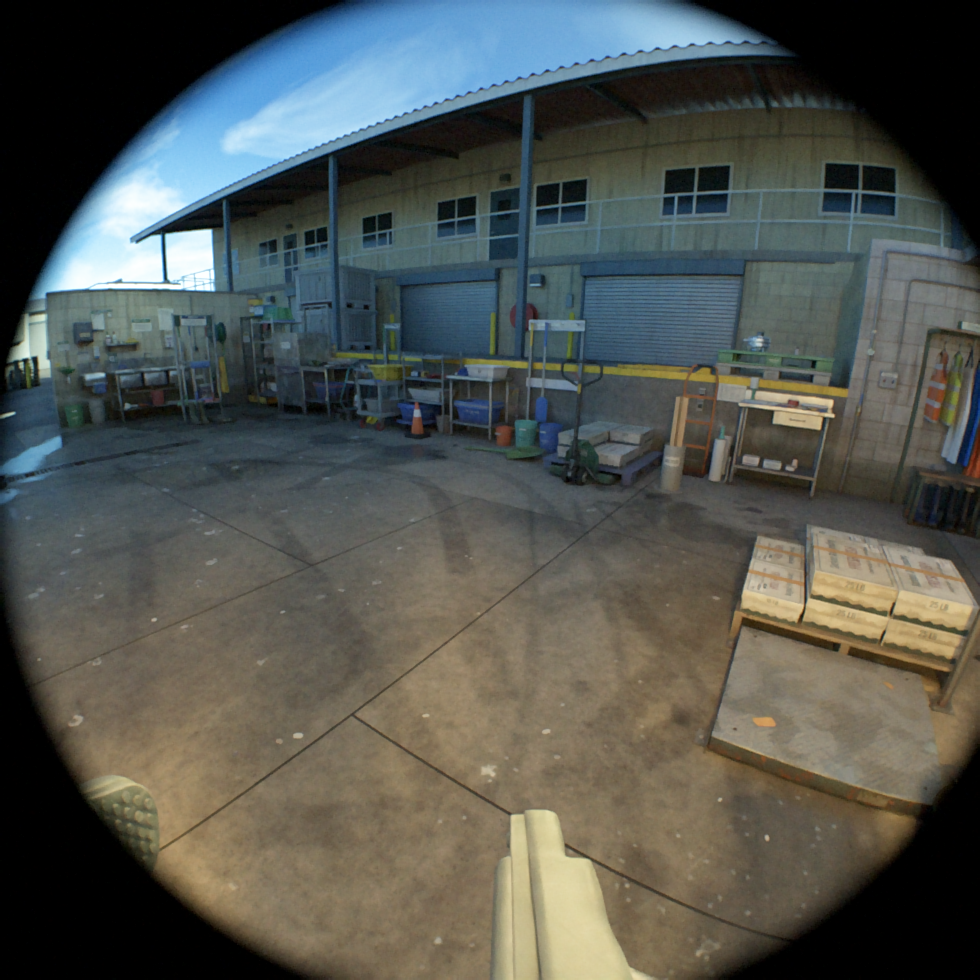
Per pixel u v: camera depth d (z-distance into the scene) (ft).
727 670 6.378
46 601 6.869
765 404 14.616
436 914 3.287
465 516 11.853
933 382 12.556
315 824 3.965
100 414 23.304
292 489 13.420
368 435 21.510
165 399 27.086
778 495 14.764
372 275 37.100
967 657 5.091
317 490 13.421
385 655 6.465
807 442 15.613
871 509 13.735
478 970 2.874
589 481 15.446
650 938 3.112
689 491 14.781
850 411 14.625
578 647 6.828
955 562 9.963
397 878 3.555
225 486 13.448
